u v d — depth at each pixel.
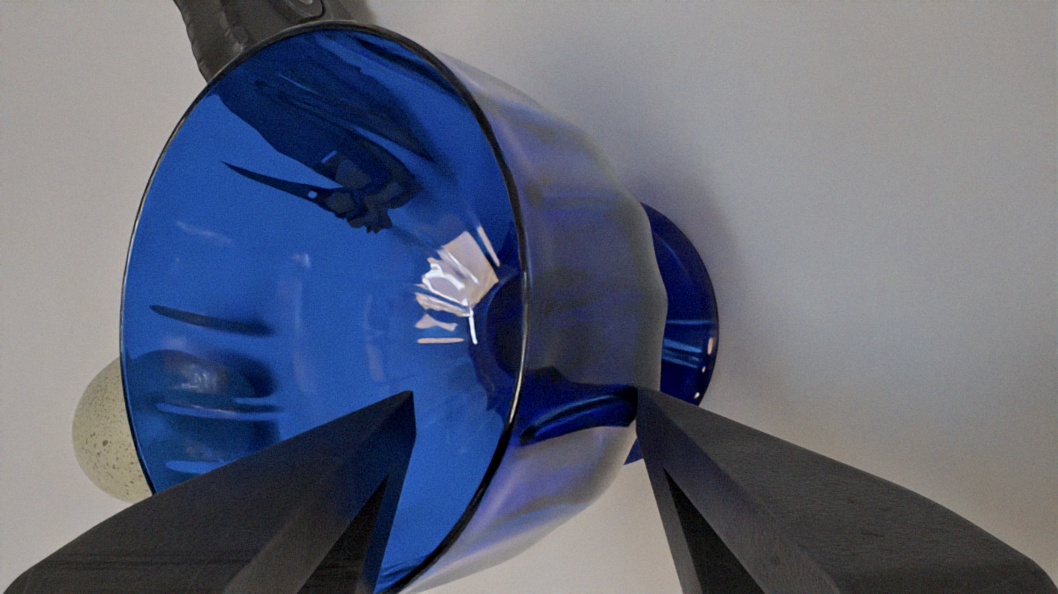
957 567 0.072
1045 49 0.176
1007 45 0.180
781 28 0.208
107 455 0.265
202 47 0.227
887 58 0.194
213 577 0.073
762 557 0.088
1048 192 0.174
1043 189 0.175
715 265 0.214
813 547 0.077
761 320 0.207
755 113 0.211
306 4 0.252
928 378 0.185
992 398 0.177
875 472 0.190
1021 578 0.071
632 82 0.231
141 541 0.079
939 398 0.183
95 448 0.267
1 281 0.434
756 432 0.113
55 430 0.394
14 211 0.430
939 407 0.183
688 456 0.114
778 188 0.206
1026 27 0.178
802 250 0.202
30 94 0.429
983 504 0.177
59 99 0.412
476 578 0.251
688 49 0.222
